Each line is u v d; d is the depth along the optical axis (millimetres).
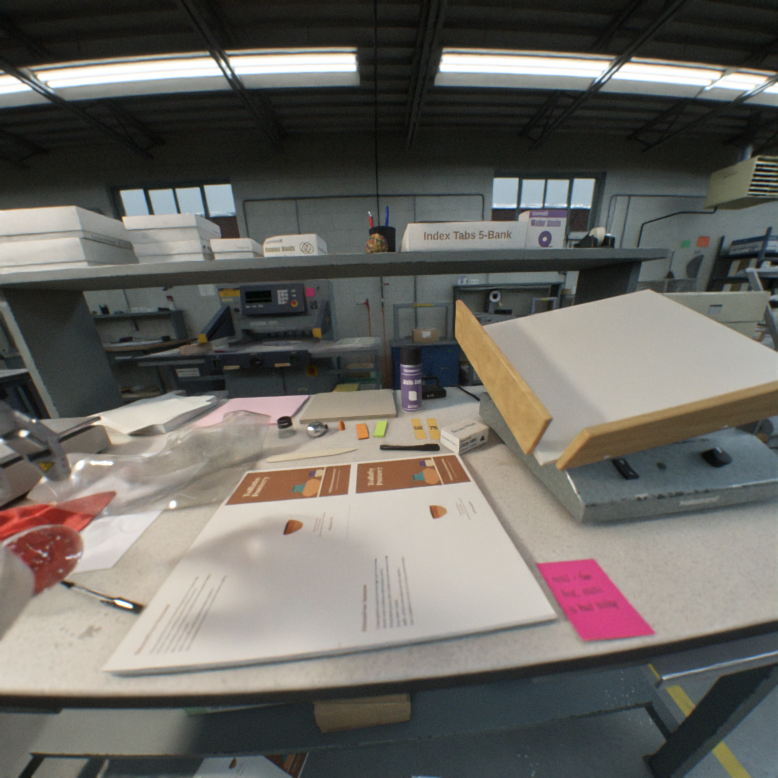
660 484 326
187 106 2303
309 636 218
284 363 1912
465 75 1823
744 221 3320
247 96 1868
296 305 2229
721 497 323
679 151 3019
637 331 472
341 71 1761
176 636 217
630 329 479
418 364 673
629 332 473
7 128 2259
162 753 511
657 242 3348
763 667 380
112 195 2878
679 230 3315
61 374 681
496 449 517
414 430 610
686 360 403
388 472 442
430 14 1367
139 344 2751
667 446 365
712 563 267
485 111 2526
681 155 3033
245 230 3031
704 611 225
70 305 710
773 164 2499
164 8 1478
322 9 1556
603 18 1635
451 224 545
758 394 258
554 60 1709
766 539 288
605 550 294
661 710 560
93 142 2605
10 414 229
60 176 2727
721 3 1501
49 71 1542
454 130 2808
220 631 221
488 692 602
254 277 677
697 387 365
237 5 1501
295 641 214
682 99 2387
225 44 1766
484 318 3086
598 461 351
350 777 580
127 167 2752
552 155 2970
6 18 1419
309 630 222
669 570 265
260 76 1753
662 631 214
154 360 1858
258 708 585
